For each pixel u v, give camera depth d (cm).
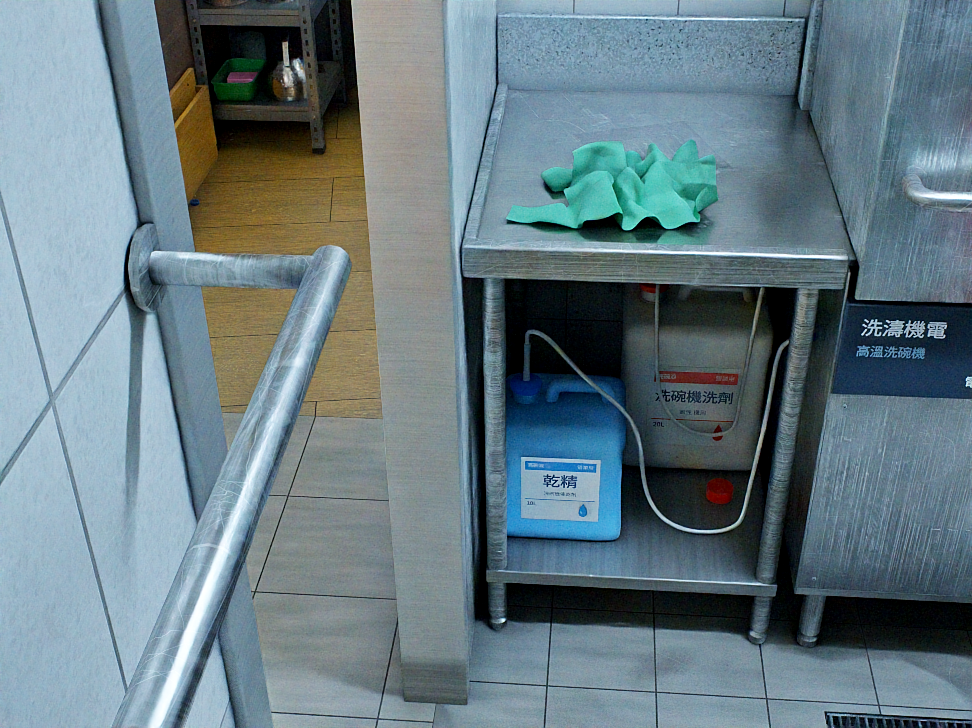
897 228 180.6
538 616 243.8
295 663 234.5
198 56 411.7
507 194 208.3
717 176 212.9
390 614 244.8
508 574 232.0
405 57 158.4
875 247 182.6
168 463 61.5
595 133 228.8
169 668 35.3
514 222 199.8
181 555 64.0
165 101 56.8
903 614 242.9
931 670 230.9
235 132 443.8
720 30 237.3
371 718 223.4
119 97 53.1
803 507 218.0
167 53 389.2
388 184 168.6
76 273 49.7
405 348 183.2
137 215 56.1
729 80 242.6
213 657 70.3
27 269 45.4
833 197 205.7
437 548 204.8
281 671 232.9
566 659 234.4
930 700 225.0
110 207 52.9
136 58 53.1
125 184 54.5
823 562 219.5
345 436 293.3
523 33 241.0
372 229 172.6
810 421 214.3
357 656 235.8
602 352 282.9
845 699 225.5
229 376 315.0
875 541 215.8
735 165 216.5
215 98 425.8
